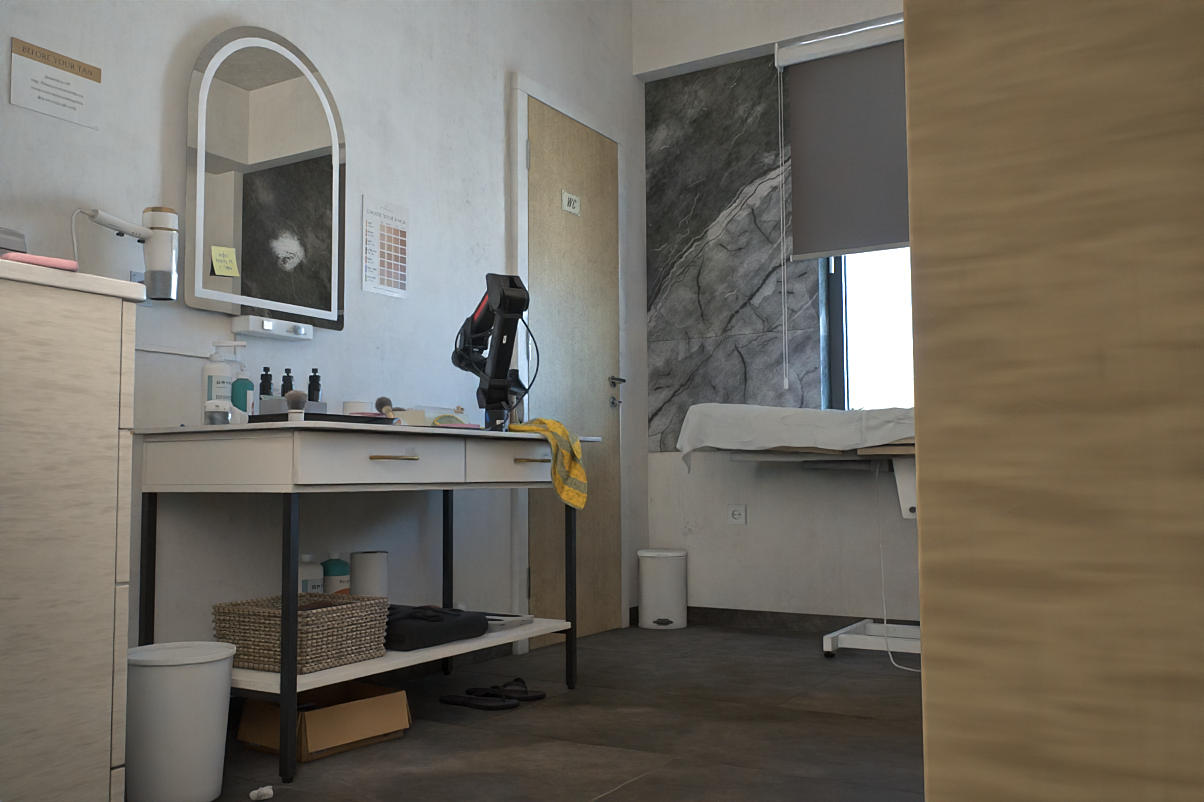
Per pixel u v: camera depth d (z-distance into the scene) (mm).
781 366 4378
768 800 2028
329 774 2231
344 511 3070
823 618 4227
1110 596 146
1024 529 152
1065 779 148
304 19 3013
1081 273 150
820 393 4283
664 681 3226
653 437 4672
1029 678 151
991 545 155
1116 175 149
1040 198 154
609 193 4422
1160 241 145
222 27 2761
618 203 4488
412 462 2505
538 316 3922
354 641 2437
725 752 2384
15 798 1079
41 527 1115
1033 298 153
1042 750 149
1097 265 149
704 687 3123
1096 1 151
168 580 2552
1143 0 148
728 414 3745
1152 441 144
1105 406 148
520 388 2970
